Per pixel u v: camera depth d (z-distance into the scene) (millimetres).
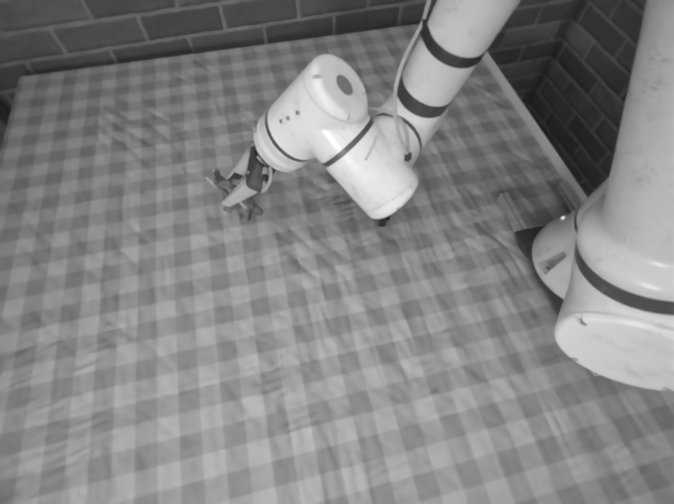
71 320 691
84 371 648
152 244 770
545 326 693
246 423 611
